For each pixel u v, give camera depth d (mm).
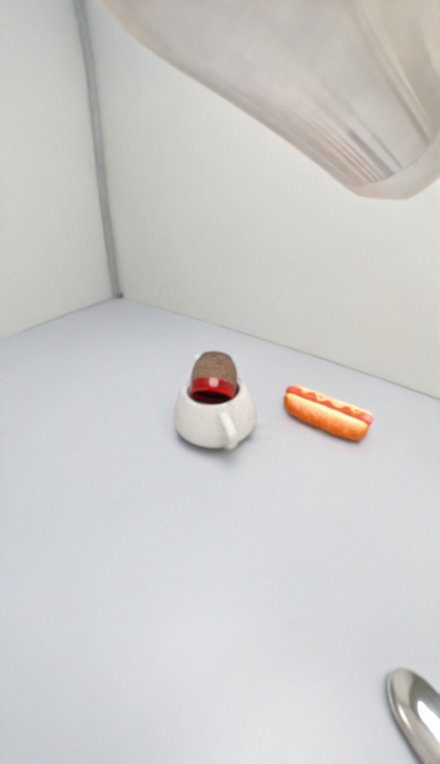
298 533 370
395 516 374
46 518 393
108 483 447
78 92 779
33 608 289
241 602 303
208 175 708
